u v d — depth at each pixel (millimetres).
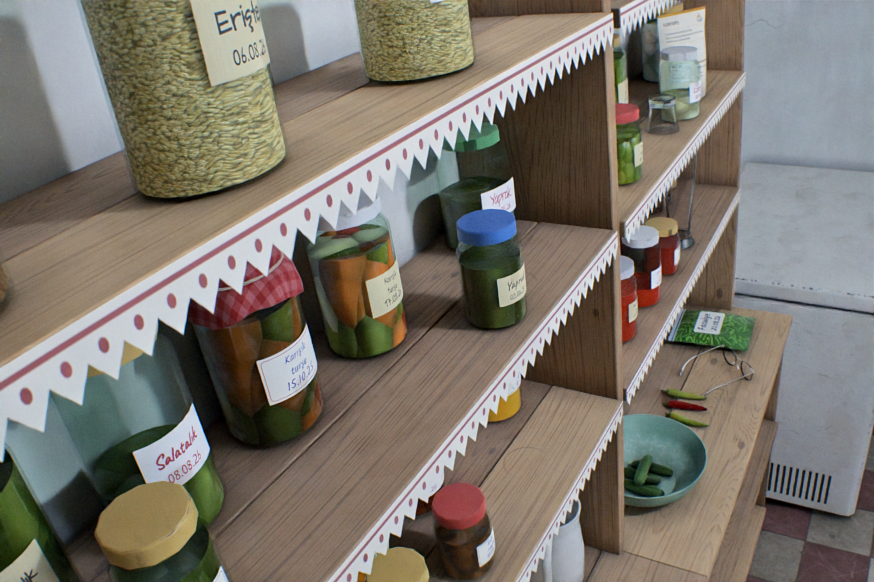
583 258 959
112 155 604
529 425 1135
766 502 2410
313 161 501
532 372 1228
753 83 2707
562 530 1199
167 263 384
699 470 1422
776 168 2731
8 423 566
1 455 315
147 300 374
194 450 587
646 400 1717
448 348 816
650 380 1781
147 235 423
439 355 806
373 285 775
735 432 1575
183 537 458
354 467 664
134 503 476
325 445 696
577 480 1023
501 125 1037
